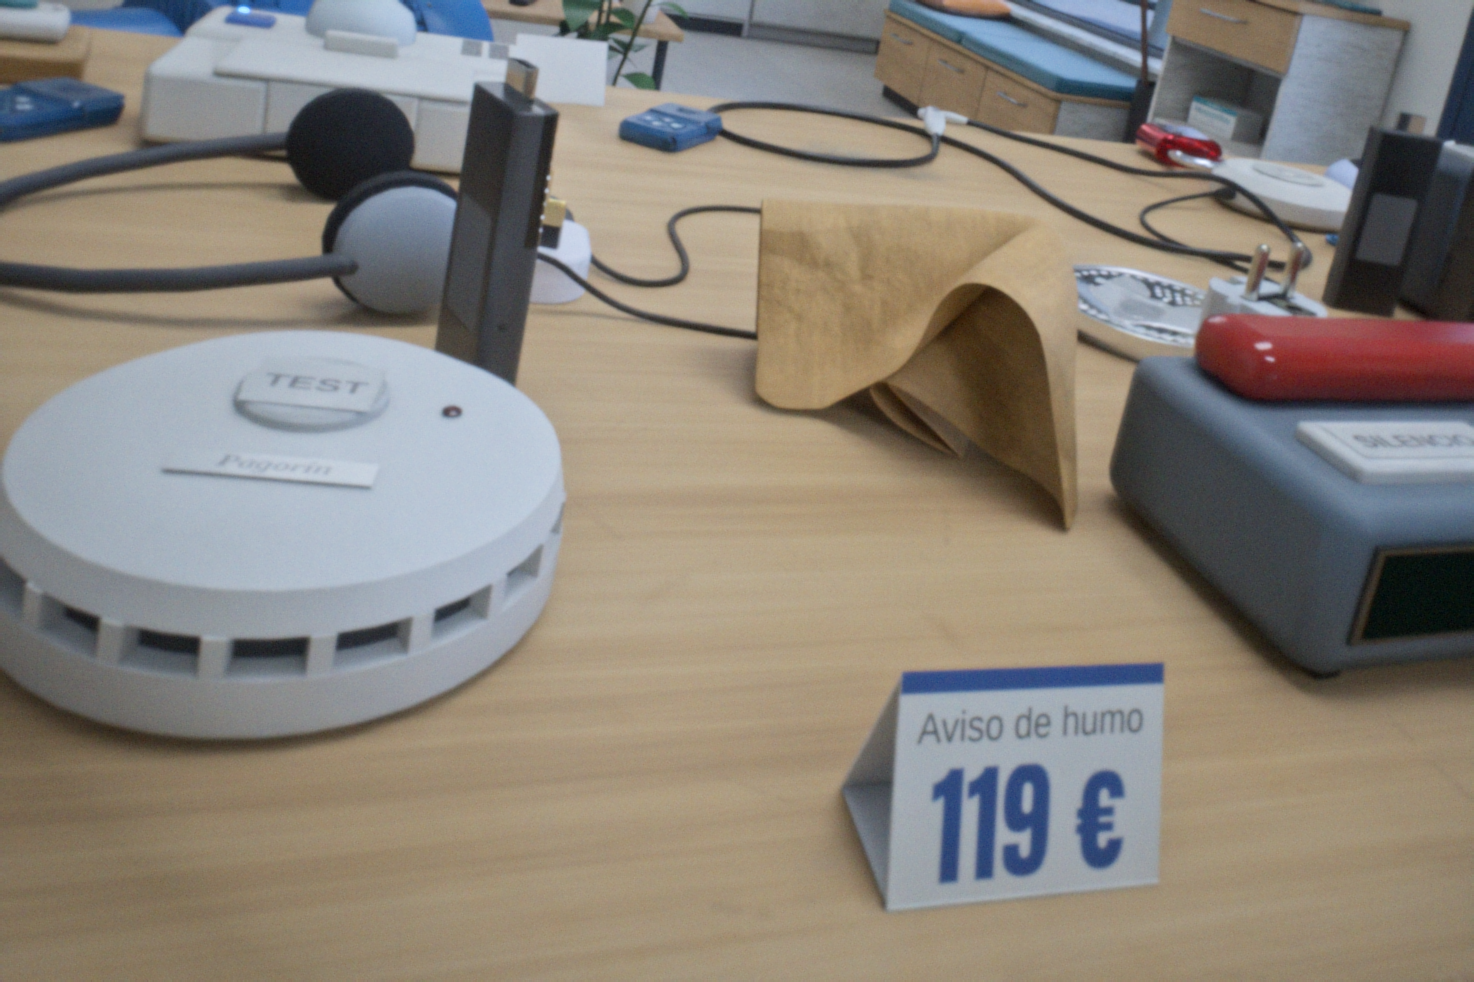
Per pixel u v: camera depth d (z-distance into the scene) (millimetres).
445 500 239
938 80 4811
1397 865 241
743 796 227
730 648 267
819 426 378
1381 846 245
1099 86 4027
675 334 425
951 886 212
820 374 383
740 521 317
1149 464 346
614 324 424
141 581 210
